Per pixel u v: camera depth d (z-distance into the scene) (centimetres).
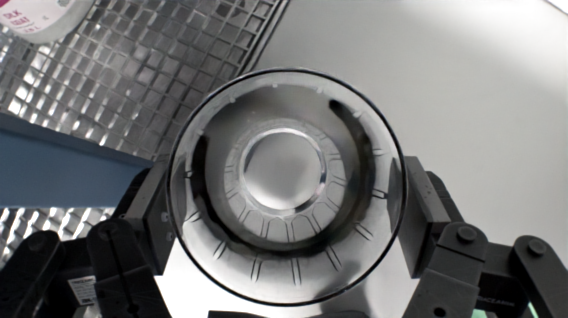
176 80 45.6
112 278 7.0
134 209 9.8
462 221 10.0
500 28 30.6
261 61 30.6
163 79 49.5
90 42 47.3
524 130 29.4
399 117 29.8
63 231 43.6
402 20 30.8
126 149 48.5
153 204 10.0
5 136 12.4
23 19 38.9
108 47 46.3
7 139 12.5
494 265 8.5
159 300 6.6
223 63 45.7
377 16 30.9
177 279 28.7
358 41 30.6
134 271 7.2
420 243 9.9
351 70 30.3
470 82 30.0
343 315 7.1
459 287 6.8
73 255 8.7
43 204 16.7
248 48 45.7
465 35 30.5
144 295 6.6
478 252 8.2
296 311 28.3
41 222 47.6
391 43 30.6
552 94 29.7
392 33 30.7
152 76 45.5
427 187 10.7
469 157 29.3
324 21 30.9
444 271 7.8
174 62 49.7
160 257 10.5
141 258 8.1
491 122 29.6
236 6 46.4
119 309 6.3
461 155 29.3
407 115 29.8
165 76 49.5
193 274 28.8
